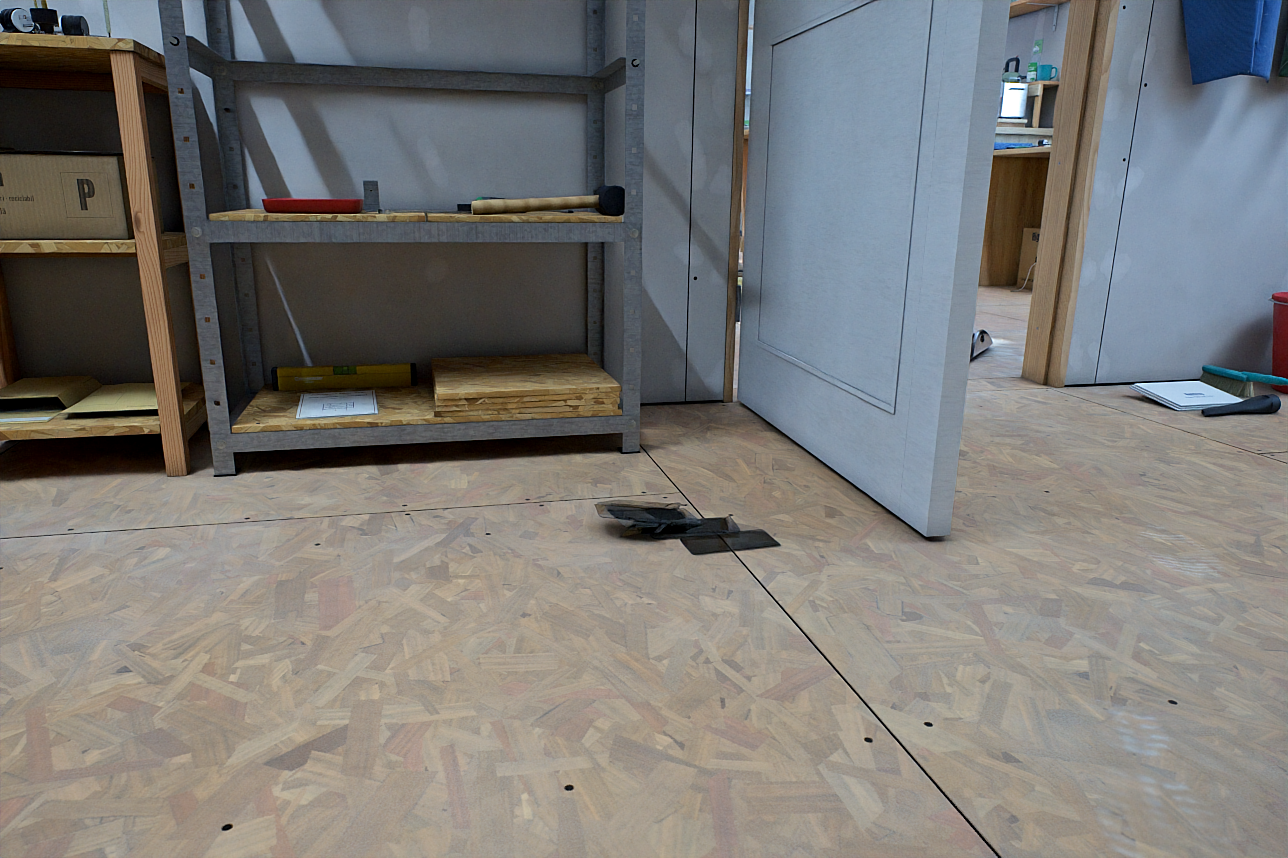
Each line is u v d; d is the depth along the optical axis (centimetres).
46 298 183.9
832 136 162.6
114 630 106.2
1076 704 93.2
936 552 132.3
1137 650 104.5
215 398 159.1
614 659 100.9
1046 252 248.2
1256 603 117.0
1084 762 83.7
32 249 147.9
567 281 208.0
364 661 99.8
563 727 88.0
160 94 179.2
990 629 109.0
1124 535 139.9
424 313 202.3
